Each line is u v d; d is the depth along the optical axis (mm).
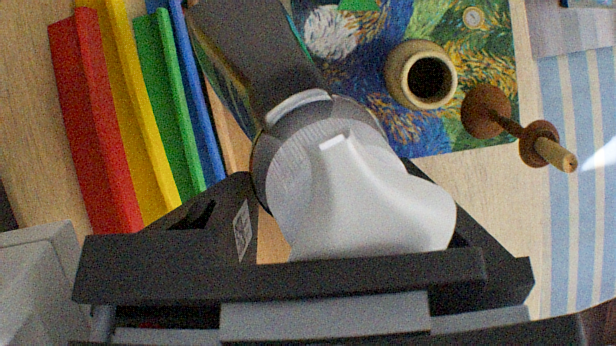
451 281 87
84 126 225
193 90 399
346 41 474
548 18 1333
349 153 89
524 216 537
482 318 90
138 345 87
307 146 91
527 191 527
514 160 516
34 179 191
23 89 190
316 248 96
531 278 110
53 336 110
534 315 582
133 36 343
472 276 87
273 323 90
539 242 548
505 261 114
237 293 92
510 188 526
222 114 481
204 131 414
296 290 91
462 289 90
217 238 110
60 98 222
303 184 111
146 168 293
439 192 102
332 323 88
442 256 91
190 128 361
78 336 122
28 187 185
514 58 478
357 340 88
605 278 1622
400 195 95
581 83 1392
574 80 1390
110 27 257
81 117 224
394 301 89
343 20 468
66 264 126
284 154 120
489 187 525
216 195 132
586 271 1609
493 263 114
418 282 88
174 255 99
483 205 532
